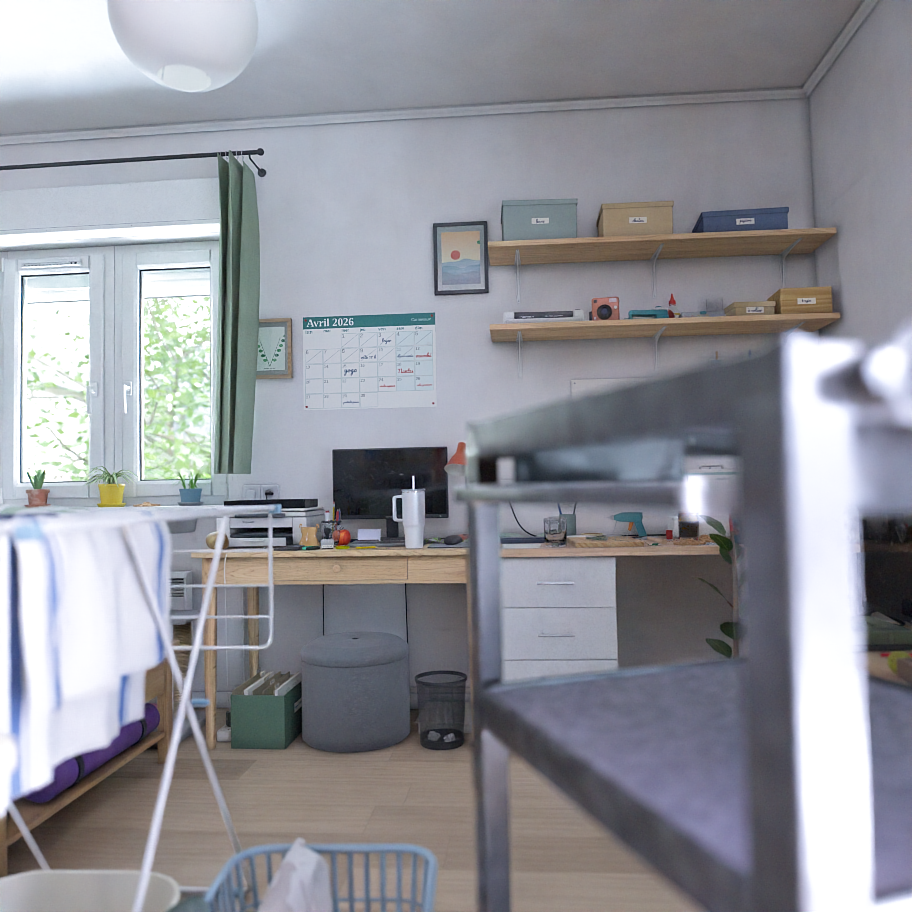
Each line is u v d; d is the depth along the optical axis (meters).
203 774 2.630
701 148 3.376
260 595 3.455
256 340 3.386
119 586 1.306
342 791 2.463
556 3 2.713
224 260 3.372
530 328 3.130
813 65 3.145
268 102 3.372
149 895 1.592
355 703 2.825
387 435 3.438
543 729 0.914
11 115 3.425
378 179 3.487
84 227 3.470
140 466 3.645
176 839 2.137
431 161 3.471
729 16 2.803
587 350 3.382
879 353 0.522
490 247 3.160
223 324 3.374
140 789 2.503
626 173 3.398
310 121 3.509
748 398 0.544
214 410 3.597
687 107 3.388
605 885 1.849
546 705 1.039
